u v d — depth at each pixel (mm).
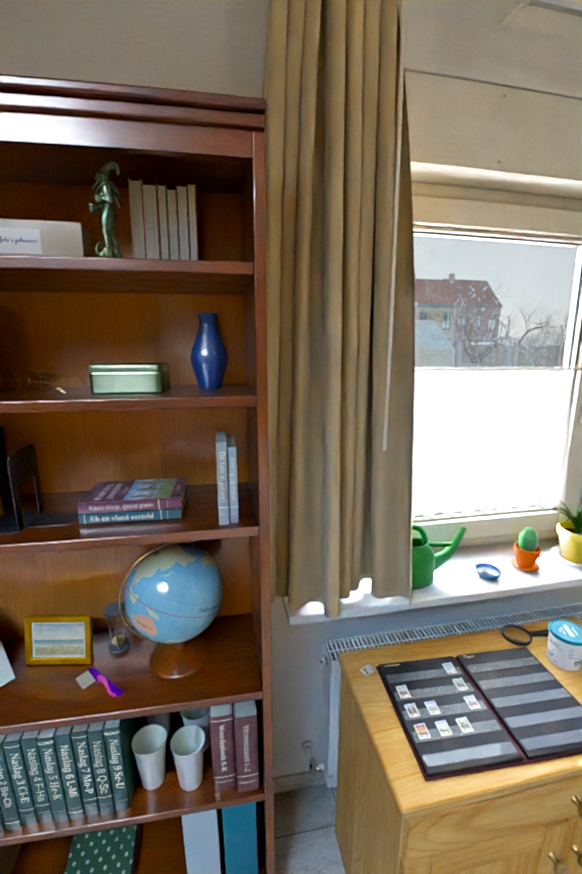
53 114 625
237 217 986
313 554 1112
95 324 978
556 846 846
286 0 803
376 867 911
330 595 1050
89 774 928
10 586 1073
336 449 981
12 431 993
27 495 1019
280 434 1037
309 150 857
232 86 935
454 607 1390
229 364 1058
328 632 1313
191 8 886
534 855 849
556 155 1122
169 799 993
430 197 1175
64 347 975
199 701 912
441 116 1041
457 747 846
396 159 897
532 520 1499
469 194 1215
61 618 1008
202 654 1033
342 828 1197
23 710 877
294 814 1345
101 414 1025
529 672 1046
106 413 1026
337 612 1066
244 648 1077
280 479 1067
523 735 870
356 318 977
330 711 1224
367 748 949
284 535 1106
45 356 971
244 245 953
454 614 1397
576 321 1388
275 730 1359
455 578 1286
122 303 979
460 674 1044
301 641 1301
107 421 1031
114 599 1136
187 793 1008
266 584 874
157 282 821
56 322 960
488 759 819
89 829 932
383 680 1039
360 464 1087
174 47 896
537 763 820
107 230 729
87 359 991
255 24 916
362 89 875
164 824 1228
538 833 823
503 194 1234
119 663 1020
